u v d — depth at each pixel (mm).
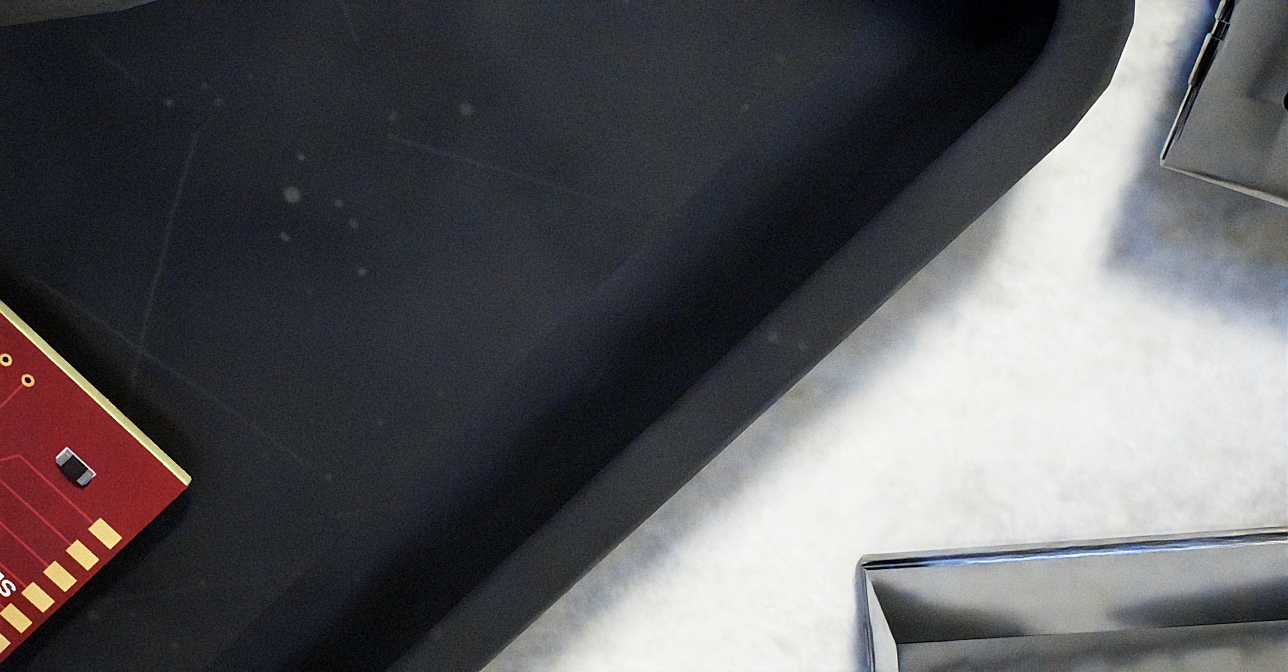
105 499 186
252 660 194
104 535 187
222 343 184
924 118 164
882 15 168
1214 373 179
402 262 180
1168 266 176
